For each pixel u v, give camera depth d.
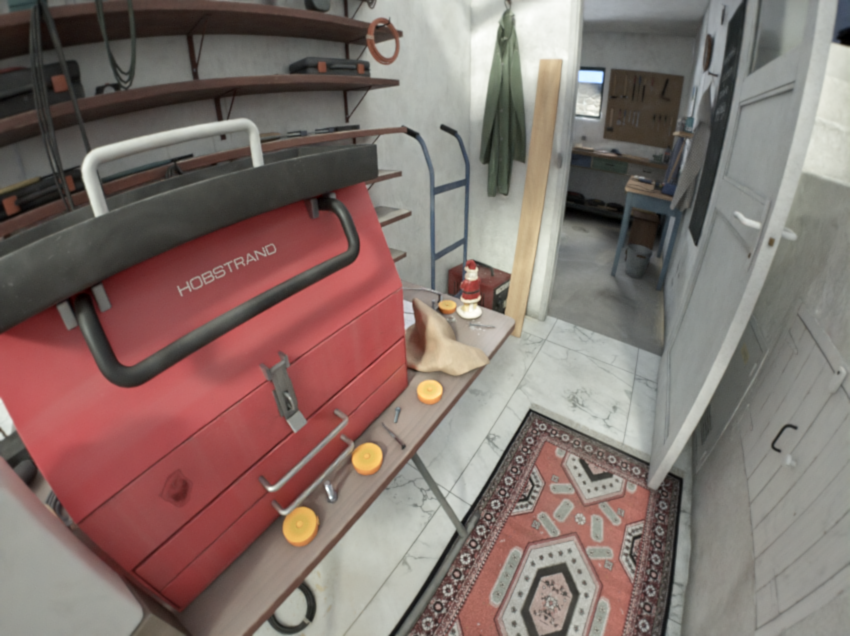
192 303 0.297
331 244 0.435
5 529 0.117
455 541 1.062
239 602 0.326
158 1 0.459
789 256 0.787
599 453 1.316
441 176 1.850
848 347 0.433
